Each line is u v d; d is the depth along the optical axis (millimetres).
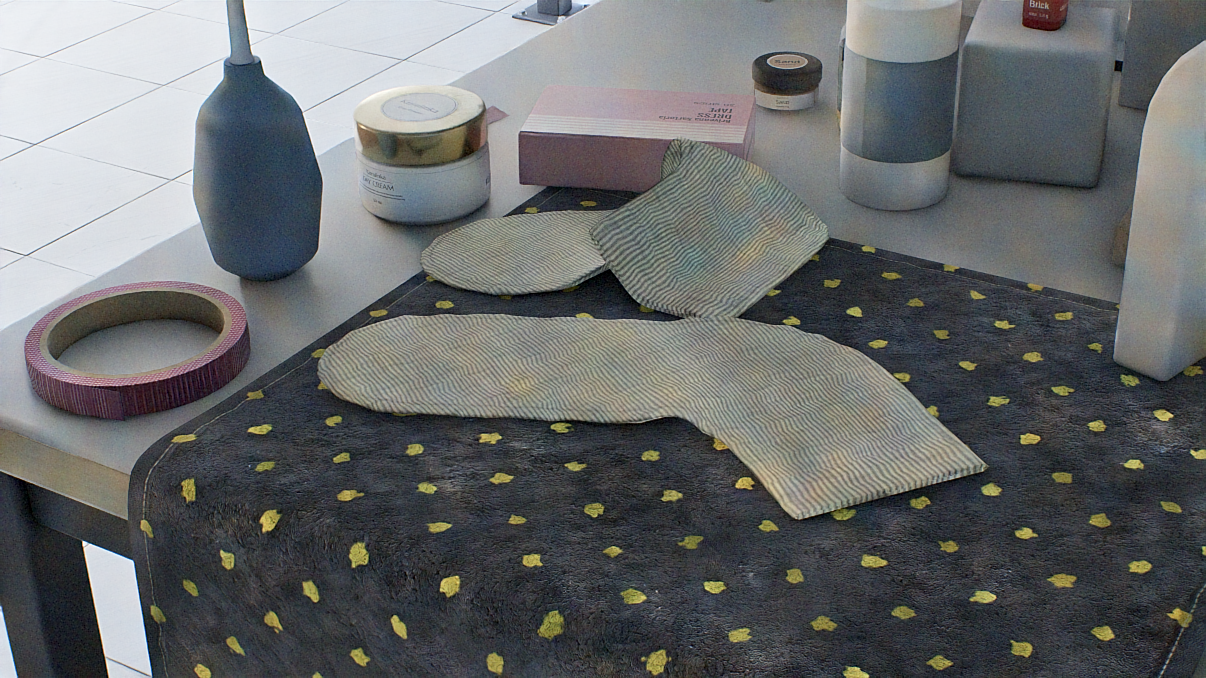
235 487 656
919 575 601
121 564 1915
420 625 616
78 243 2608
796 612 584
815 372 713
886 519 629
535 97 1001
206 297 769
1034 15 870
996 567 604
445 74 3176
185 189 2767
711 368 714
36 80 3198
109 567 1911
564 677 588
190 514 661
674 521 632
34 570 777
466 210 862
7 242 2616
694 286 780
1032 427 680
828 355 724
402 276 813
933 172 856
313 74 3191
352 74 3186
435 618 611
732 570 606
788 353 727
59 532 784
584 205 864
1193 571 599
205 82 3170
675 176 781
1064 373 714
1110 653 564
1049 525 624
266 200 780
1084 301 767
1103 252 817
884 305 768
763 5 1129
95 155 2892
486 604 599
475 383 711
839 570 605
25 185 2795
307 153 790
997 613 583
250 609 663
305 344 760
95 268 2535
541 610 590
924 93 832
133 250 2583
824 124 957
